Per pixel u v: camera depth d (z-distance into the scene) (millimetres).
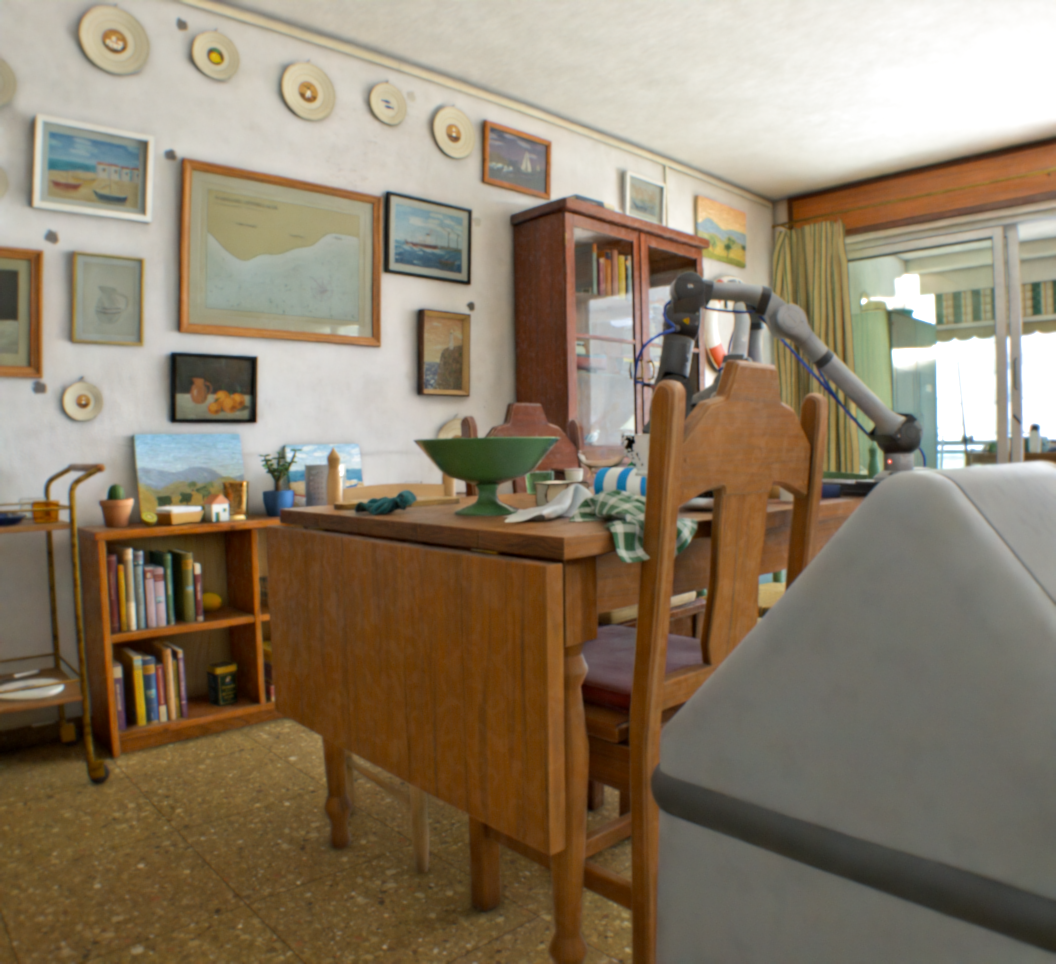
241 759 2193
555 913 1162
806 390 4829
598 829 1387
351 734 1428
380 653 1338
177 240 2511
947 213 4167
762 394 1253
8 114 2143
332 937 1346
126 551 2227
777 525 1422
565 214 3247
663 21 2796
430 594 1222
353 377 2981
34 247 2213
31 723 2229
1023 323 6007
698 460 1154
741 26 2819
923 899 421
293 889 1507
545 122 3627
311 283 2839
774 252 4818
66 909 1393
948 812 416
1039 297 5888
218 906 1433
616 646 1533
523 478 2270
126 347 2414
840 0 2611
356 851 1672
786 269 4768
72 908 1397
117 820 1778
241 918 1396
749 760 516
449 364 3267
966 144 3902
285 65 2741
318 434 2888
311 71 2799
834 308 4594
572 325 3284
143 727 2238
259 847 1678
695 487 1156
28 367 2204
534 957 1291
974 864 405
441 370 3242
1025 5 2576
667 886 572
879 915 447
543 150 3598
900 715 438
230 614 2486
